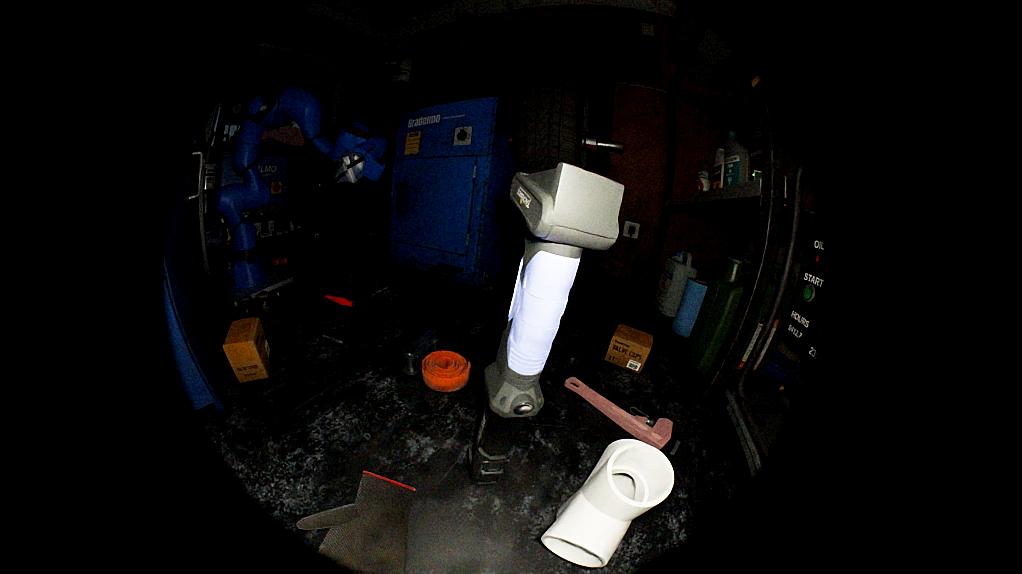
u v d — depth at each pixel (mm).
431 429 292
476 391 387
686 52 402
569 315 740
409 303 694
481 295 828
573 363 441
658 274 1089
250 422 170
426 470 222
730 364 287
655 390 389
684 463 200
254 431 161
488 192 751
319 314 531
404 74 1076
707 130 748
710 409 297
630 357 459
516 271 1177
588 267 1258
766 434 136
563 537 94
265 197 544
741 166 343
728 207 363
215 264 655
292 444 182
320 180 2212
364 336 488
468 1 822
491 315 689
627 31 673
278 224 1027
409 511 153
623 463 154
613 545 76
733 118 625
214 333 285
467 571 93
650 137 927
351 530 101
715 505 98
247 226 493
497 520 163
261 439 158
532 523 159
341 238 1389
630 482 168
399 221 926
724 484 124
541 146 550
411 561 93
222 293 433
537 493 202
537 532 146
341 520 108
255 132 398
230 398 180
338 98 1636
